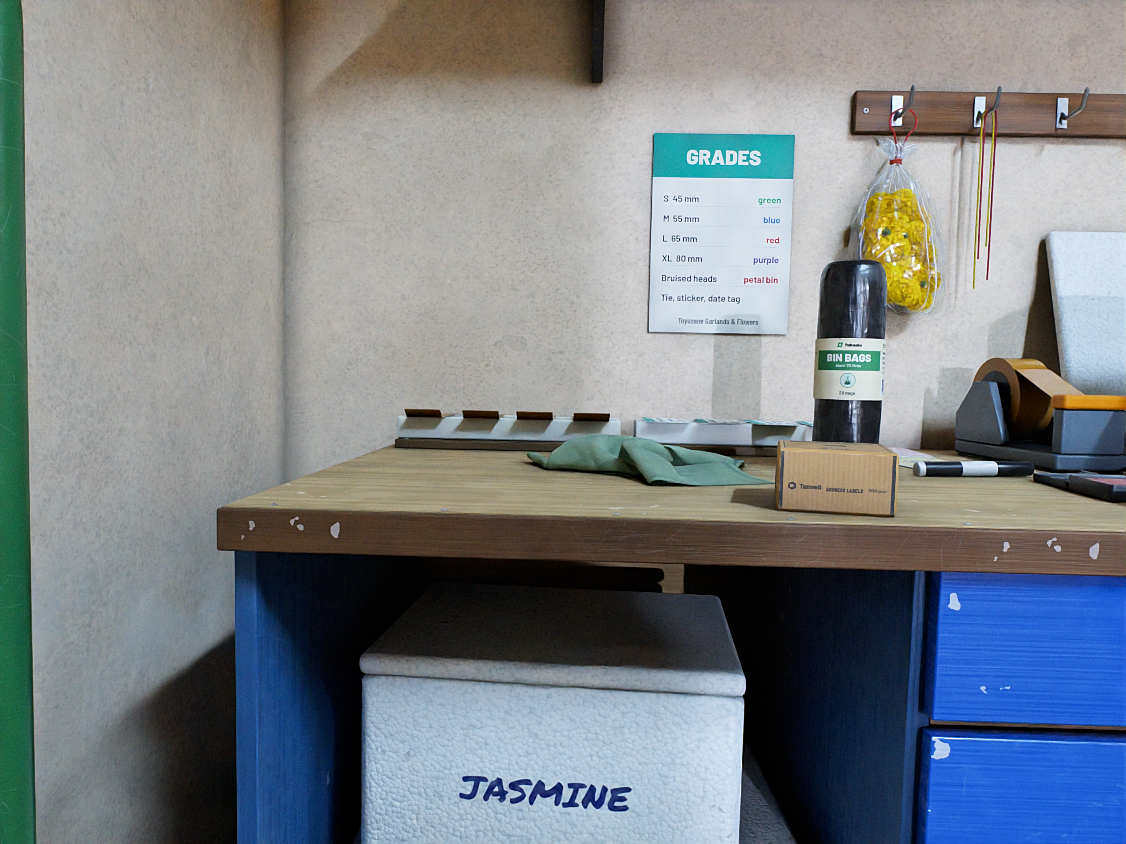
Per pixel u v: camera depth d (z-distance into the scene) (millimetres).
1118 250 1155
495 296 1222
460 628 823
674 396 1223
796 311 1208
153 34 850
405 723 742
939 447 1214
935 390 1209
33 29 668
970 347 1203
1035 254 1190
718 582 1226
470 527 588
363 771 754
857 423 835
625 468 812
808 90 1185
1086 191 1181
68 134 717
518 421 1059
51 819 715
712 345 1216
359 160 1215
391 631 809
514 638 796
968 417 1102
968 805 600
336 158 1216
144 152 839
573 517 588
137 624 847
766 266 1200
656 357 1220
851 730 743
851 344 830
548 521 585
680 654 760
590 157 1203
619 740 722
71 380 730
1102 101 1156
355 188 1218
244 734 636
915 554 578
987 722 615
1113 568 573
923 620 611
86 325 750
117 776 816
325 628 797
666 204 1198
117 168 792
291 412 1245
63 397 719
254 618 629
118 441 805
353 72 1206
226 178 1027
